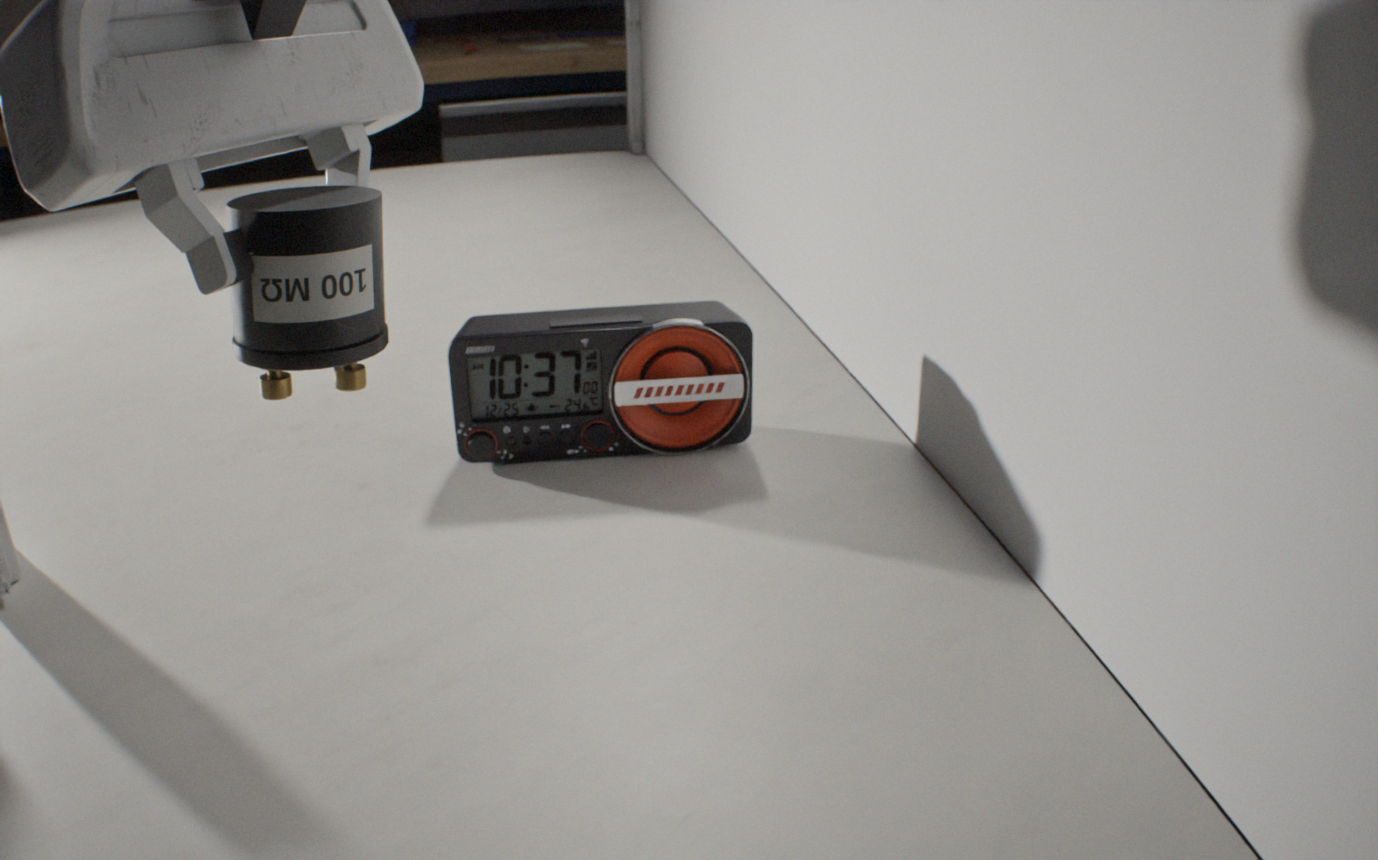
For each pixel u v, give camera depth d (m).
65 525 0.589
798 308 0.906
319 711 0.445
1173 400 0.400
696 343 0.653
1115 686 0.450
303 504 0.618
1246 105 0.330
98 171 0.299
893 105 0.653
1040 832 0.372
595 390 0.657
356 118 0.418
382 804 0.394
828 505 0.612
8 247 1.286
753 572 0.549
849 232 0.762
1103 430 0.456
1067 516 0.494
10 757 0.396
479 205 1.310
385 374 0.804
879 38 0.660
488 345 0.631
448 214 1.273
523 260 1.077
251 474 0.654
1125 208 0.419
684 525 0.594
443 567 0.556
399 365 0.820
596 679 0.470
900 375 0.694
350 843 0.373
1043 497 0.517
